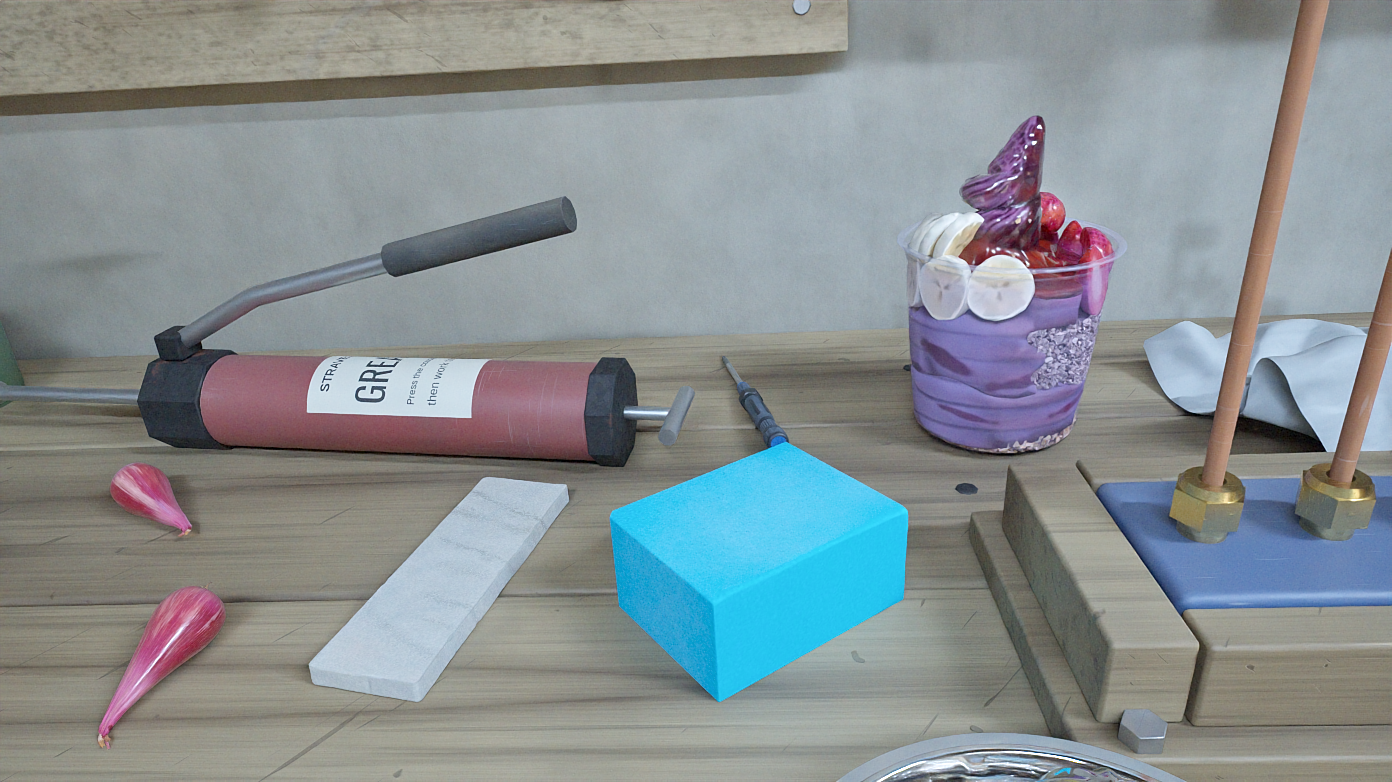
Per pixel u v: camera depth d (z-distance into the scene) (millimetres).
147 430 542
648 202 662
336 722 344
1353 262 659
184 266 697
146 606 417
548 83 630
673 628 357
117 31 603
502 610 401
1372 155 627
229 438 539
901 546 379
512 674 363
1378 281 664
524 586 416
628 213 666
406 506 486
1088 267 452
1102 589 314
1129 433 518
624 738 329
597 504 478
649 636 380
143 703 359
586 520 464
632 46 594
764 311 693
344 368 522
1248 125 622
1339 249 655
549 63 601
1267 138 625
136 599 425
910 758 239
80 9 598
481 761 323
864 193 653
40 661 386
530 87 632
